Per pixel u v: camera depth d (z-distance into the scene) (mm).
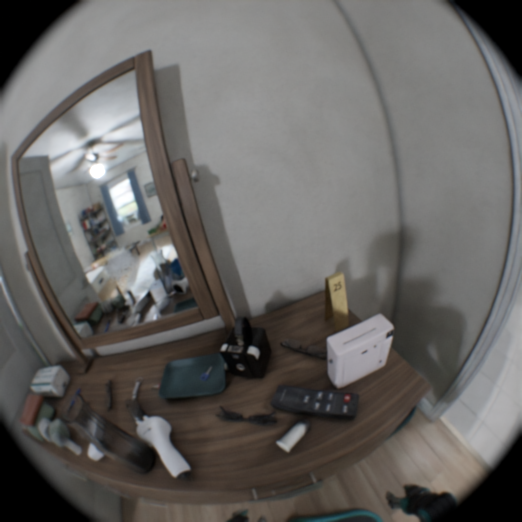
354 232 657
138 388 389
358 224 652
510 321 566
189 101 405
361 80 486
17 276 320
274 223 573
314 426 258
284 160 525
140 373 445
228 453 230
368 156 586
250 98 444
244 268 590
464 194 359
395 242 734
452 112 272
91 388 360
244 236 562
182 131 430
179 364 464
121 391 371
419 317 692
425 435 463
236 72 405
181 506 349
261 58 402
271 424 279
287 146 515
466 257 405
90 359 481
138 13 188
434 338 594
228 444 249
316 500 386
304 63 432
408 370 285
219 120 446
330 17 356
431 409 539
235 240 559
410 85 363
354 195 615
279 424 279
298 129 505
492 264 293
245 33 352
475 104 173
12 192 232
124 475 136
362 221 653
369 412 245
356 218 643
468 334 399
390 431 300
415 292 704
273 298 646
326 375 360
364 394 285
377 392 276
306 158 538
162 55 319
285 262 619
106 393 354
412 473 304
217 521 291
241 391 371
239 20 323
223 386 369
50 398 248
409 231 673
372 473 428
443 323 540
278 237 589
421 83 316
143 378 426
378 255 723
